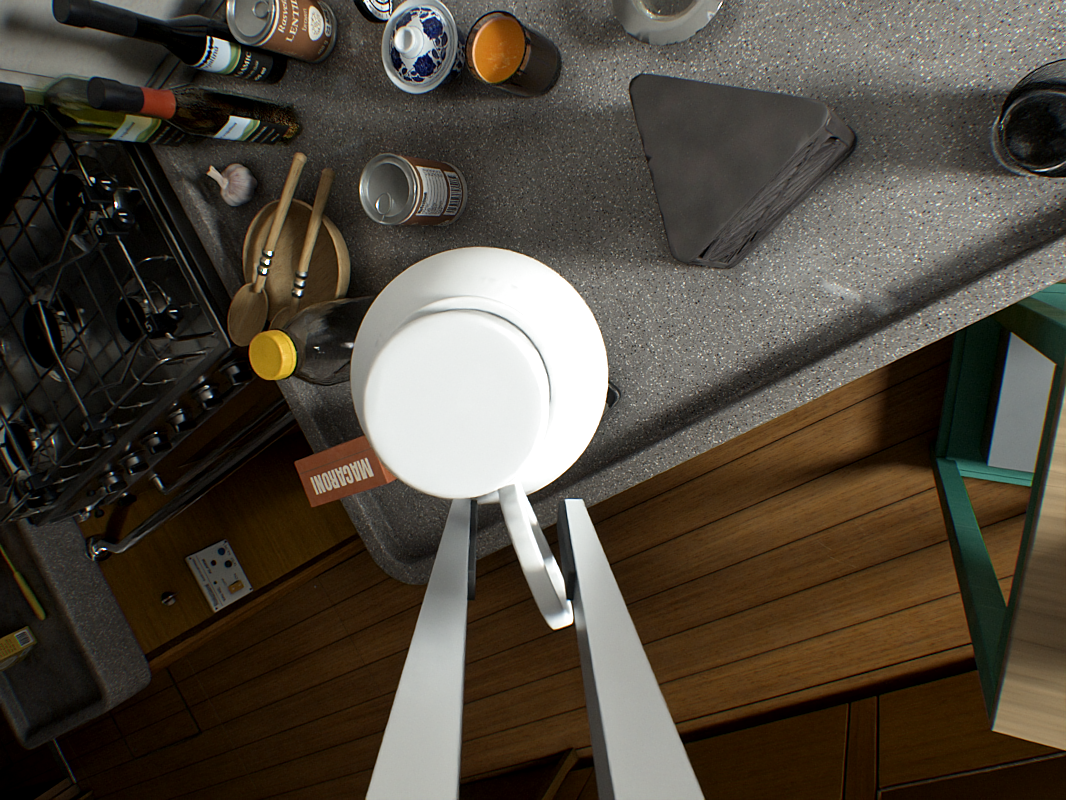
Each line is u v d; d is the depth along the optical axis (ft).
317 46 2.807
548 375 0.627
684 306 2.420
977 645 2.471
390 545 3.199
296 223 3.086
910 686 5.189
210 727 9.563
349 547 6.785
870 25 2.002
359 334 0.706
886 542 5.076
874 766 4.394
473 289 0.649
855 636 5.309
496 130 2.614
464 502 0.681
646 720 0.456
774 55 2.135
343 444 2.437
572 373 0.660
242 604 5.658
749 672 5.766
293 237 3.135
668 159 1.710
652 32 2.176
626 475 2.538
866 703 5.049
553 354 0.625
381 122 2.840
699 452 2.400
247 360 3.651
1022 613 2.019
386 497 3.221
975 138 1.940
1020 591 2.015
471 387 0.546
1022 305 2.503
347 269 2.932
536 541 0.673
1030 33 1.834
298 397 3.221
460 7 2.582
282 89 3.042
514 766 7.148
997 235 1.961
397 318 0.659
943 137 1.975
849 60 2.045
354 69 2.850
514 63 2.251
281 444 6.748
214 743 9.597
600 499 2.610
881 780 4.244
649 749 0.437
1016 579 2.101
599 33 2.367
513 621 6.787
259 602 5.782
